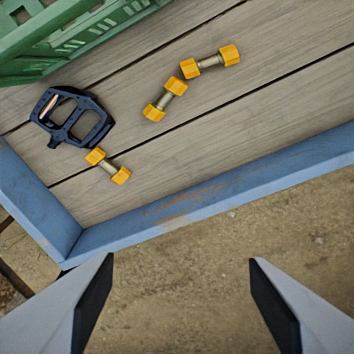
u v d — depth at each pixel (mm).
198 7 329
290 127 361
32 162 422
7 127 408
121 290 1497
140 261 1425
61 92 357
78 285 69
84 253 371
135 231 357
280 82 345
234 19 329
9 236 1467
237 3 325
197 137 380
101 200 429
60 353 54
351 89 338
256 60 341
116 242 358
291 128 361
